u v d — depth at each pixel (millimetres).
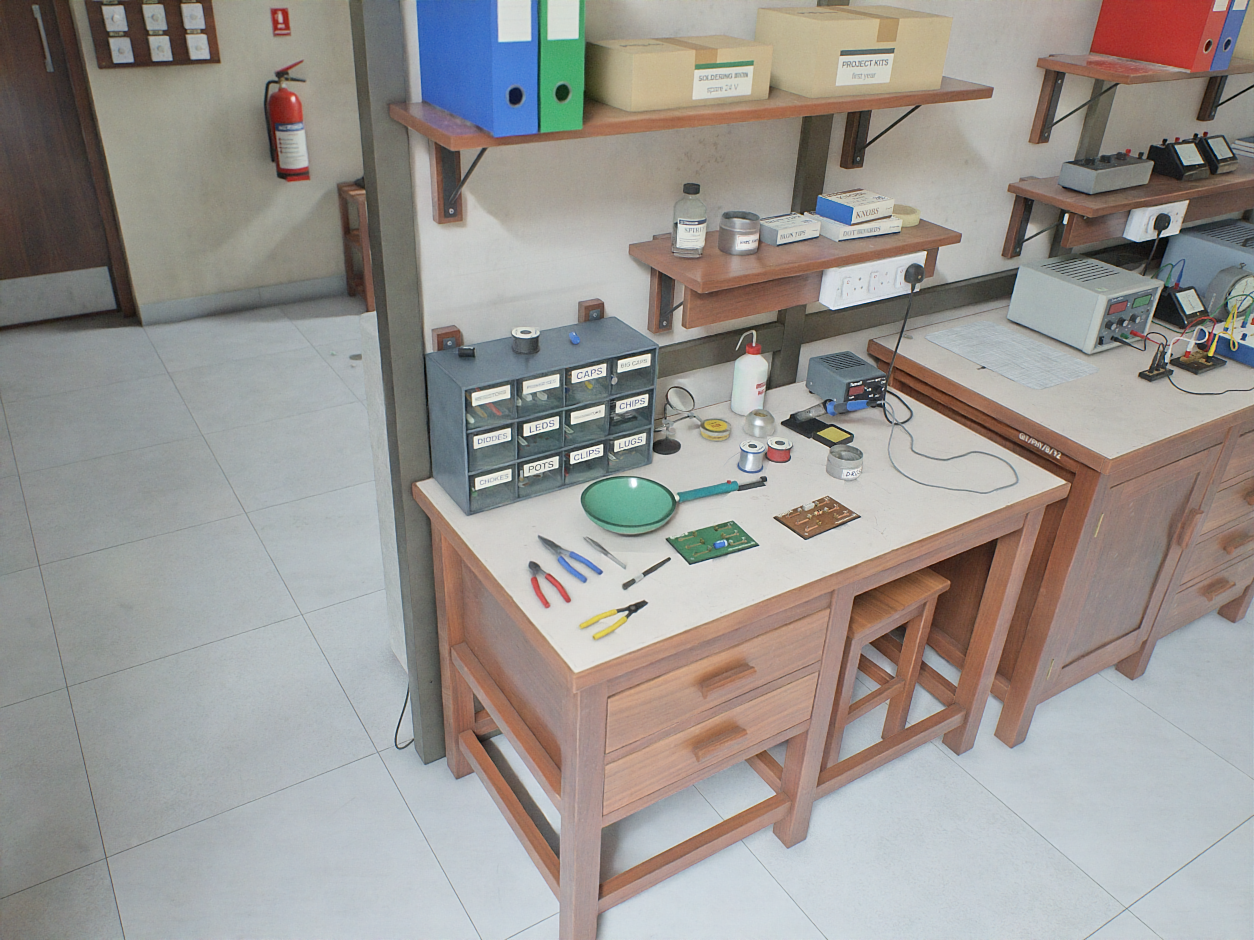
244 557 3079
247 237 4619
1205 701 2698
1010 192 2577
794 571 1802
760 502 1997
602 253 2038
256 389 4055
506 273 1940
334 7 4376
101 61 3993
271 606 2883
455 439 1864
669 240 2057
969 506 2016
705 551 1830
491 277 1926
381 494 2421
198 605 2873
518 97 1525
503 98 1454
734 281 1891
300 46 4374
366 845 2195
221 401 3953
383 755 2418
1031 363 2462
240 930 2009
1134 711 2654
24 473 3441
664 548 1847
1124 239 3021
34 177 4233
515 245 1923
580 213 1968
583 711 1632
